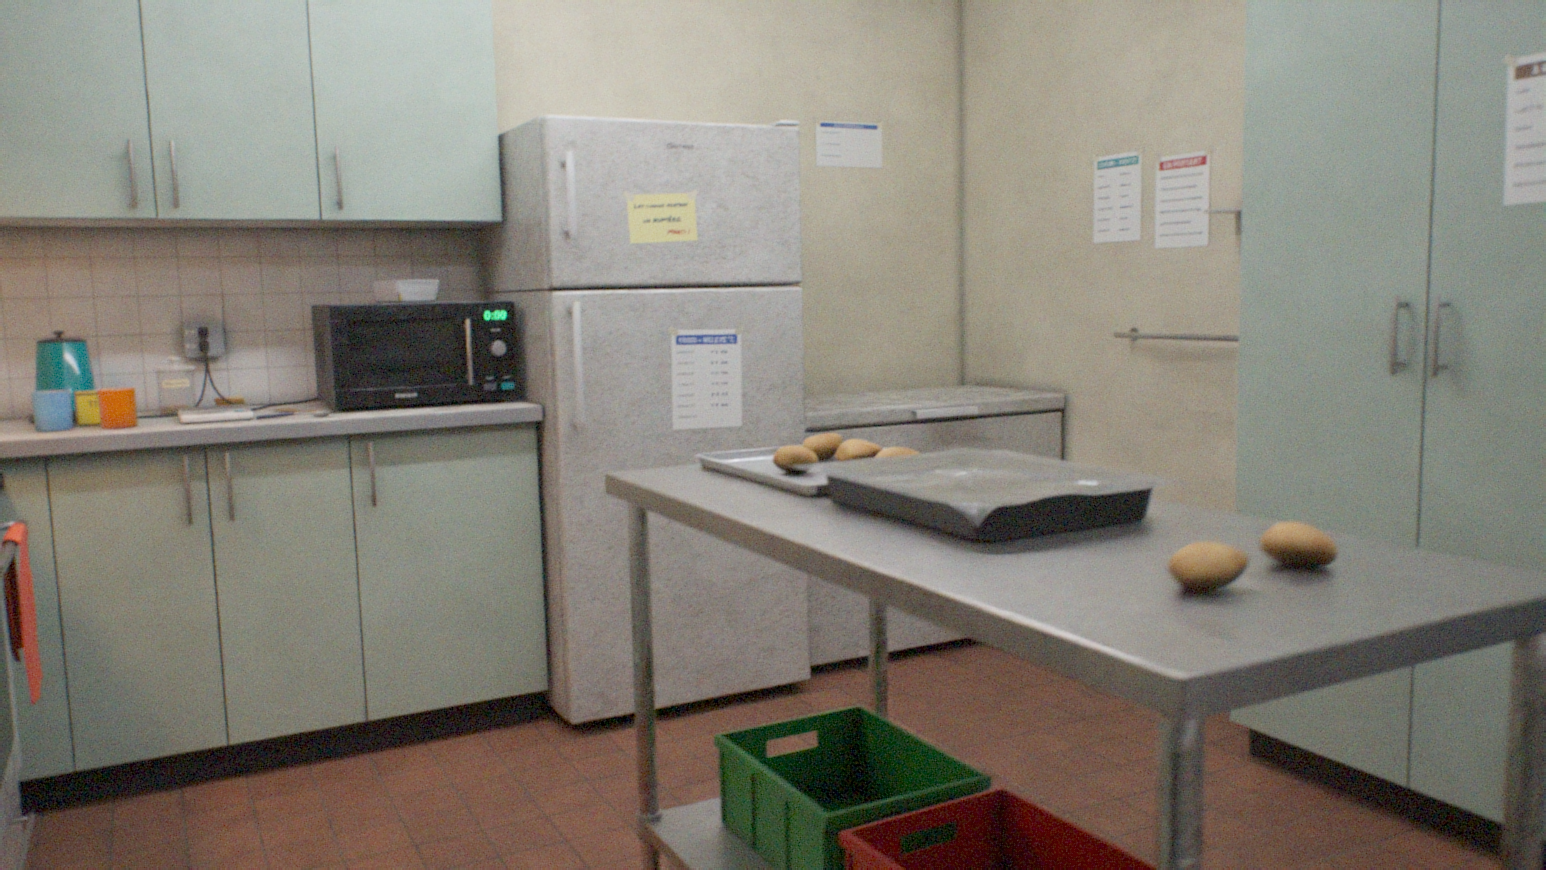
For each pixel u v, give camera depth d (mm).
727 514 1776
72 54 3028
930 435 4001
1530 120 2351
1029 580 1336
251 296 3567
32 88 2996
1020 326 4447
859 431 3872
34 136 3008
